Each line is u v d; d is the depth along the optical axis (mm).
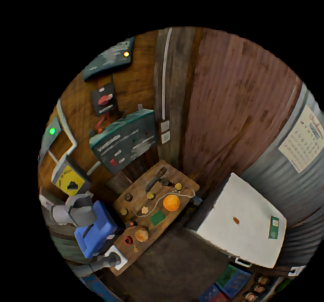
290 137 262
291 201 449
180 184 615
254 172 660
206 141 798
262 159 527
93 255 164
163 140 628
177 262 868
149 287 514
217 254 965
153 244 974
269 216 505
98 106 138
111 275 423
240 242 406
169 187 630
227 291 350
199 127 721
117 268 239
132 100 258
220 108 499
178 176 687
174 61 208
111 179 439
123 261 290
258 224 471
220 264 864
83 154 199
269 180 577
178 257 915
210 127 667
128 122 254
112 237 307
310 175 209
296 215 422
